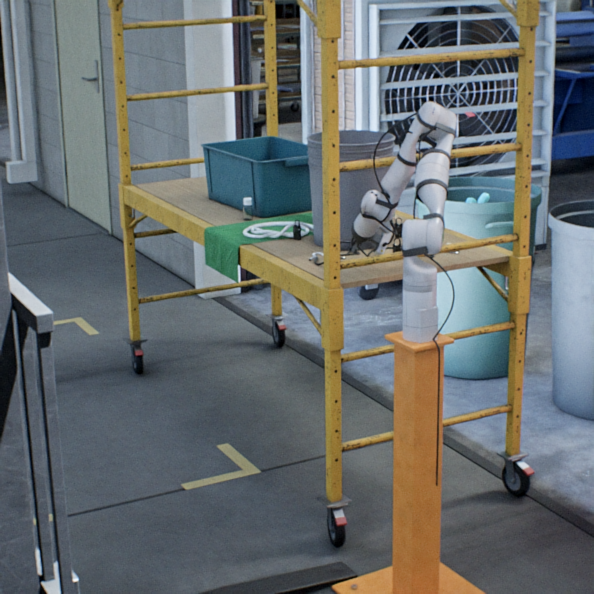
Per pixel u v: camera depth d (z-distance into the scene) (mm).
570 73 8969
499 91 6835
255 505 4218
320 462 4547
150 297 5434
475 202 5276
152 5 6703
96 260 7354
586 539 3935
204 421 4942
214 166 4822
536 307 6313
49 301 6564
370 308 6346
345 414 4987
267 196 4564
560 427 4815
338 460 3857
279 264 3974
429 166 3356
